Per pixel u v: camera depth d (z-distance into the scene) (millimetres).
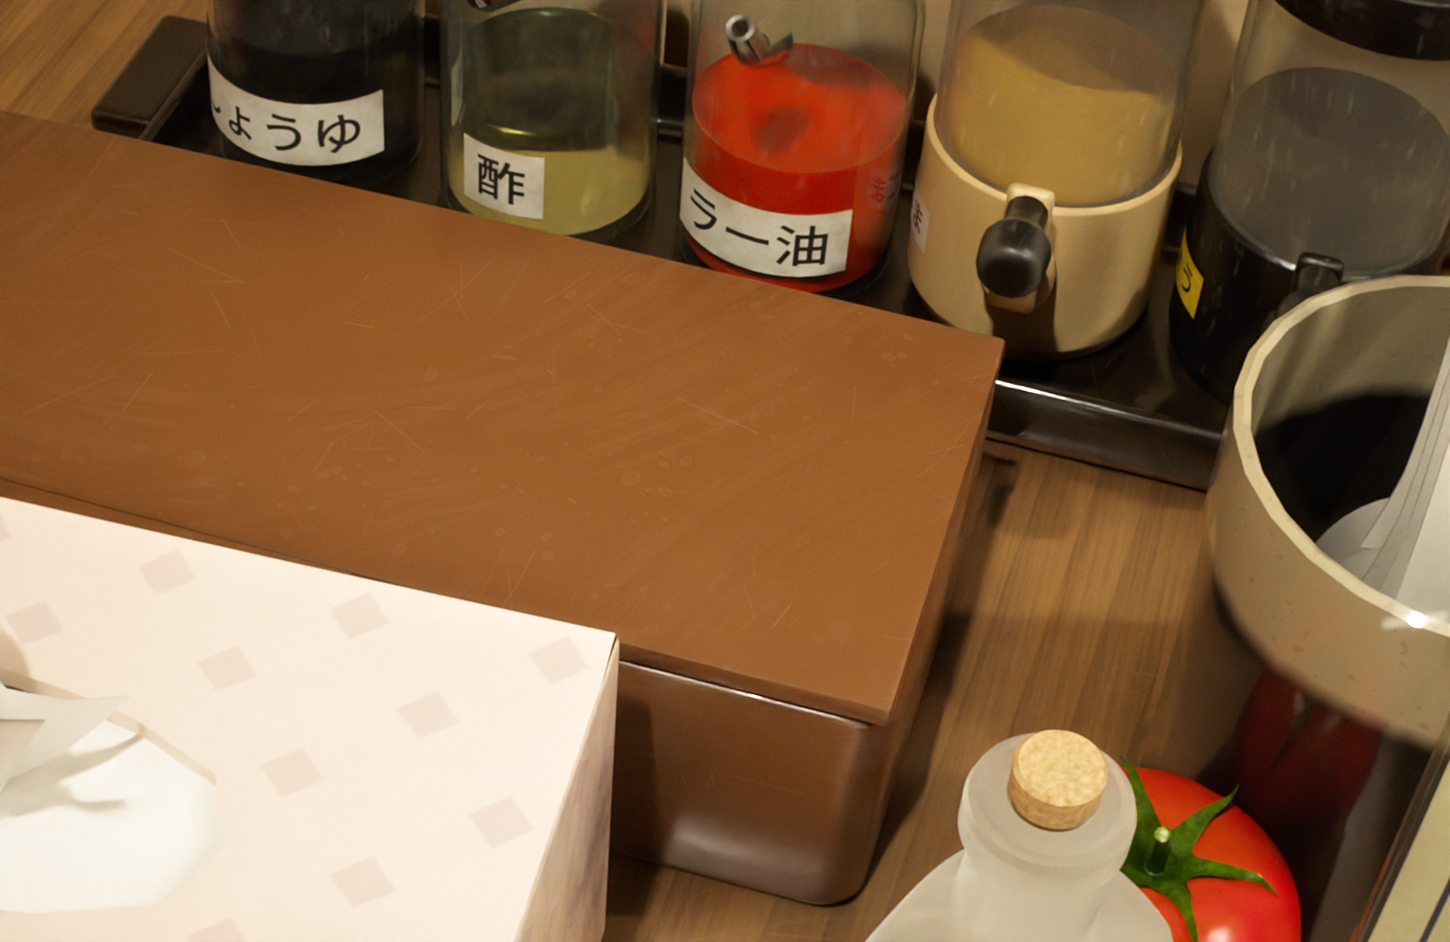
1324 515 509
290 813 387
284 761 394
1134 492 565
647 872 487
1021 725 518
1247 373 446
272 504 459
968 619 537
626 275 508
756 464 474
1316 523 511
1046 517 558
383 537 456
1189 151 648
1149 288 586
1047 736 336
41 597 413
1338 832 449
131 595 415
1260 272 548
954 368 496
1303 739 440
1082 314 572
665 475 471
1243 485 431
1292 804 451
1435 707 419
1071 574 547
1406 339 477
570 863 413
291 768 393
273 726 398
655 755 462
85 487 459
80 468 462
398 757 396
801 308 505
